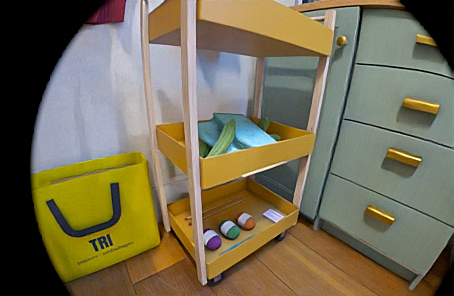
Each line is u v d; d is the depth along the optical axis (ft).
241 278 2.102
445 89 1.353
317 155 2.425
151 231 2.254
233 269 2.201
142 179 1.954
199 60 2.407
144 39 1.452
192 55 0.960
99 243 1.856
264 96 2.871
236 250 1.828
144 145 2.344
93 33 1.554
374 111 1.872
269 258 2.382
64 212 1.527
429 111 1.450
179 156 1.492
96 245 1.839
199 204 1.361
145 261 2.168
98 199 1.715
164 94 2.283
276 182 3.117
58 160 1.747
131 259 2.164
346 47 1.845
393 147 1.816
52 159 1.700
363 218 2.219
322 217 2.667
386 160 1.894
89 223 1.723
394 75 1.648
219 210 2.604
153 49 2.007
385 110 1.791
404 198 1.832
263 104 2.922
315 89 1.926
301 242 2.669
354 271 2.245
